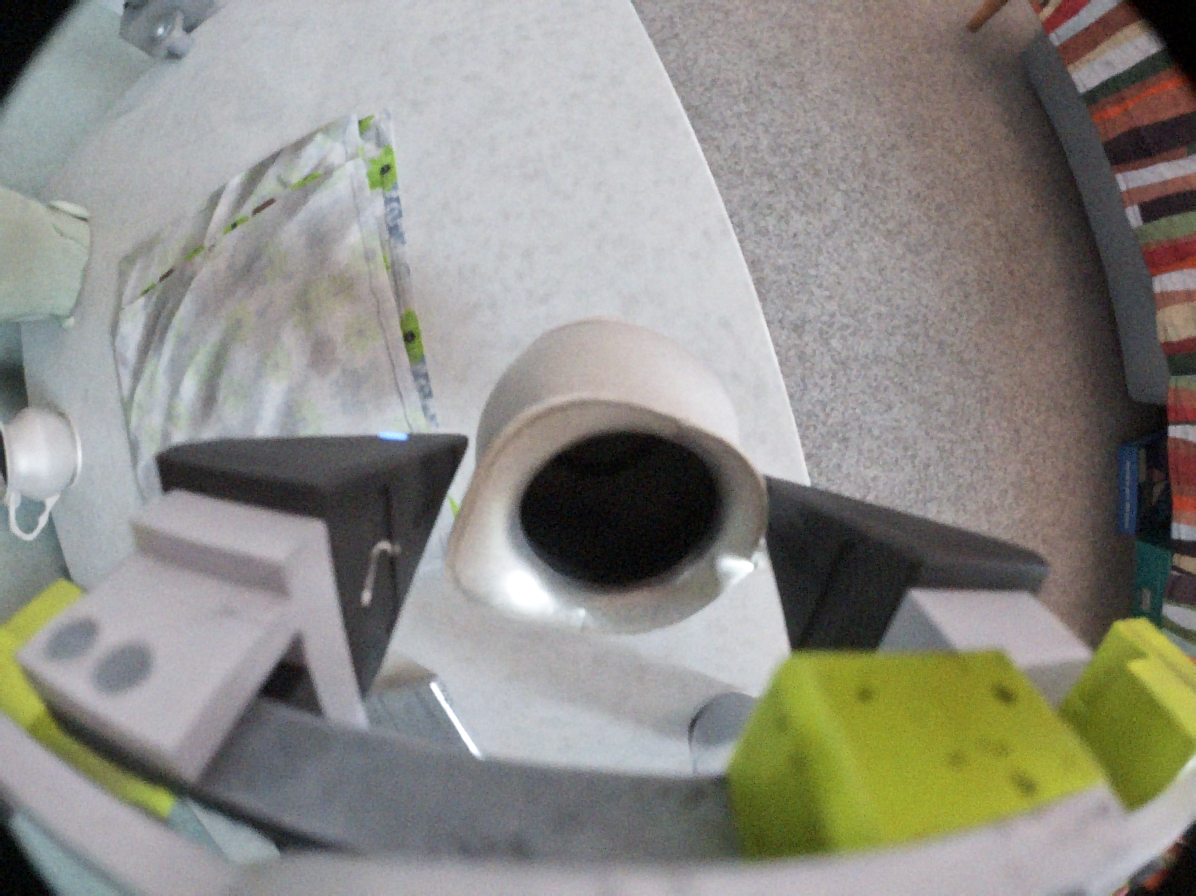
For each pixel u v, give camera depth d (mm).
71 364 200
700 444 81
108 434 203
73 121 255
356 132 169
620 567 115
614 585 107
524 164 169
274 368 183
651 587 105
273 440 59
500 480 75
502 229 173
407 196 174
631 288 173
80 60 239
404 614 199
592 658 195
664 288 173
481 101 166
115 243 187
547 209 171
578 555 127
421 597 197
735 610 187
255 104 171
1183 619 438
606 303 175
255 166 173
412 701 195
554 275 175
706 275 171
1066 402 675
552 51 161
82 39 231
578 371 92
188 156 177
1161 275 402
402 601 70
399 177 173
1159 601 617
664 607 103
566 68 162
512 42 161
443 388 184
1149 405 649
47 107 215
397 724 198
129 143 177
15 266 130
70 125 252
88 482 210
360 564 53
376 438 77
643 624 103
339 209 172
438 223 175
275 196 174
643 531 134
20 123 187
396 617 68
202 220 179
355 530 51
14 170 195
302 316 179
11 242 121
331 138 170
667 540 127
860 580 57
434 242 176
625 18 156
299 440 63
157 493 199
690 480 134
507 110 166
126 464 204
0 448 162
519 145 168
